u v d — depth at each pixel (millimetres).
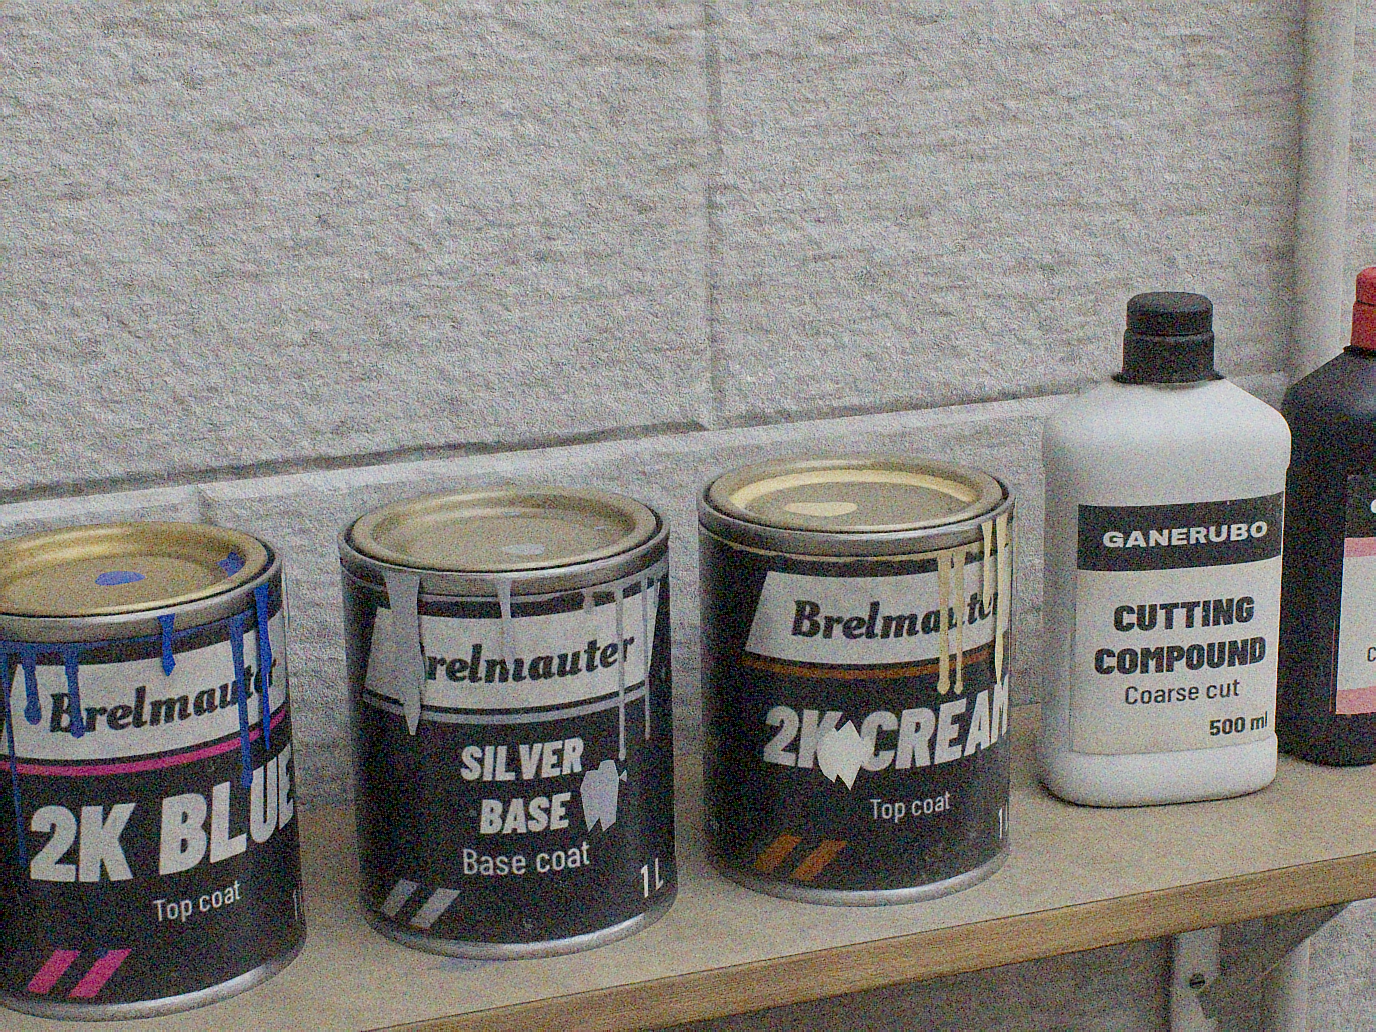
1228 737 929
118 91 863
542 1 906
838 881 850
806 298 970
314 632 933
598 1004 795
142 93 865
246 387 903
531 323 934
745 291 960
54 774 759
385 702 809
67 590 796
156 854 770
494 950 816
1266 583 918
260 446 910
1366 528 940
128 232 876
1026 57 976
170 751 764
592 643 797
